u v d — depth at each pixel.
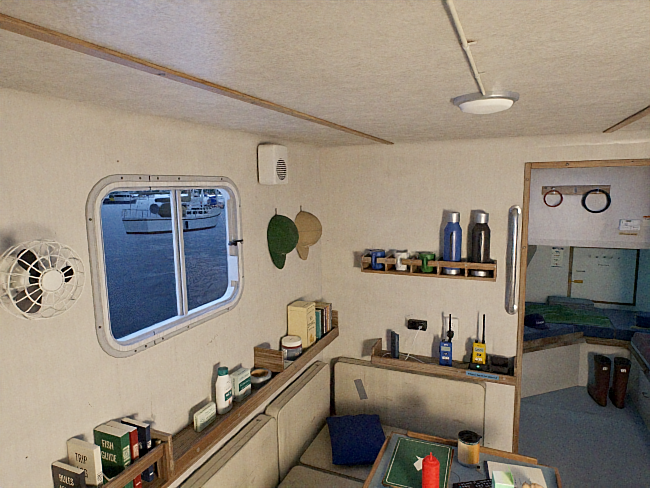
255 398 1.629
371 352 2.471
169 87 0.899
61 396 1.069
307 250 2.286
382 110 1.222
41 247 1.010
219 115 1.263
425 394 2.276
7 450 0.957
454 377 2.239
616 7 0.520
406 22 0.557
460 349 2.264
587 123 1.570
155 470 1.251
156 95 0.975
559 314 3.857
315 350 2.128
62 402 1.072
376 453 2.008
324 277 2.531
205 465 1.565
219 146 1.608
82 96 0.972
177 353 1.442
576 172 3.112
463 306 2.229
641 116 1.364
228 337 1.704
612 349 3.584
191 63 0.727
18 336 0.969
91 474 1.056
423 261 2.188
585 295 4.218
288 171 2.111
